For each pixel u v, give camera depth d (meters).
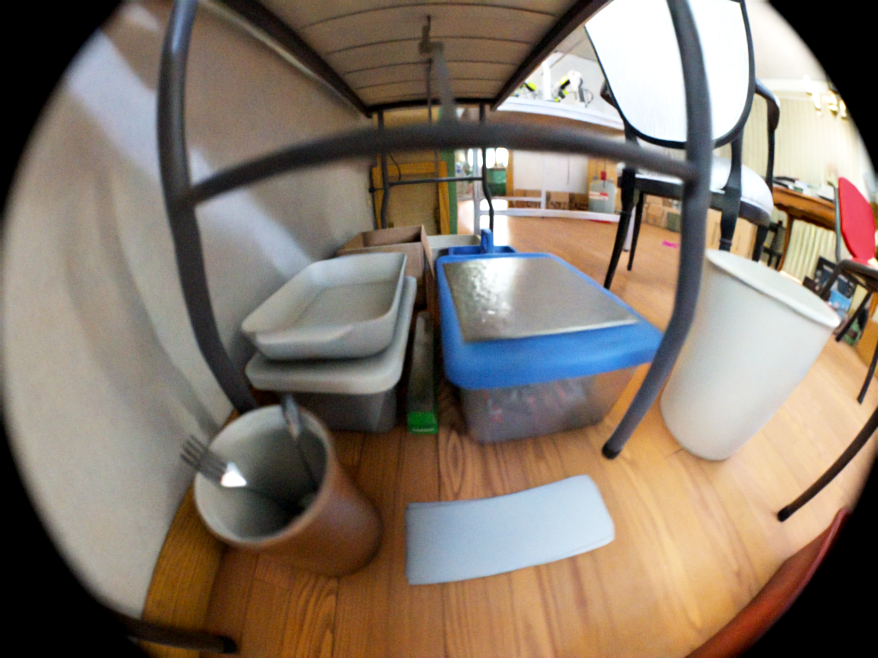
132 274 0.135
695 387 0.247
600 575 0.152
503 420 0.376
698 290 0.154
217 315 0.273
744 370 0.168
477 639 0.113
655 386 0.213
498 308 0.342
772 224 1.053
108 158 0.071
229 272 0.299
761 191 0.252
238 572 0.142
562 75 2.219
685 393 0.268
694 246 0.139
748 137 1.117
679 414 0.276
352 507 0.168
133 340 0.136
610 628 0.090
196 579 0.095
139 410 0.130
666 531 0.167
